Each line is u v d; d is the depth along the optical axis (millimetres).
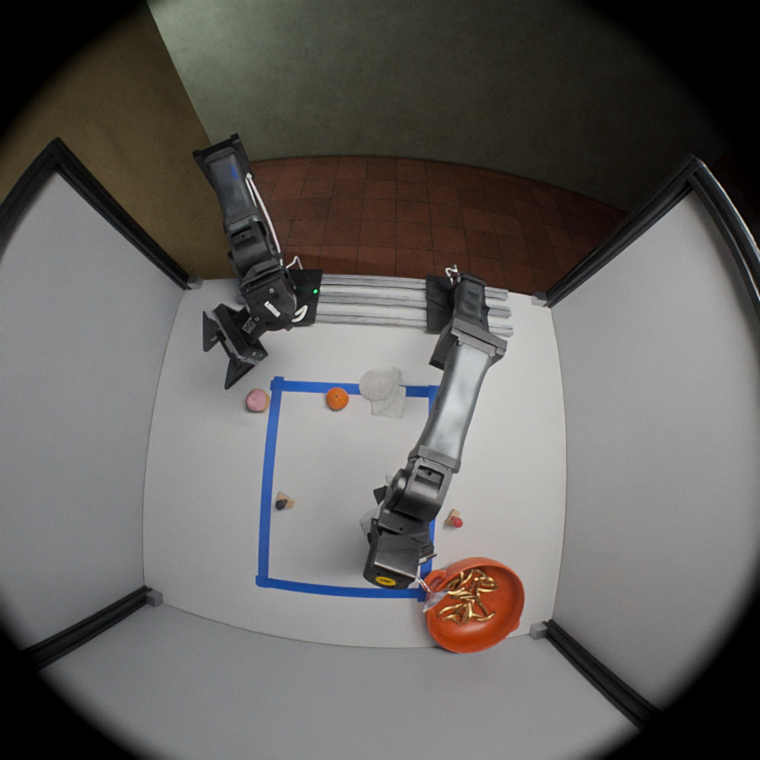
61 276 335
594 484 514
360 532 599
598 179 1887
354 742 236
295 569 573
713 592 154
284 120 1773
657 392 367
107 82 328
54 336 341
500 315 717
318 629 530
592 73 938
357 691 366
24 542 229
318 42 1108
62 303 350
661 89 731
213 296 755
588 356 581
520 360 706
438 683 385
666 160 1310
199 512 601
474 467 636
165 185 775
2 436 226
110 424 506
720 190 161
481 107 1545
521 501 612
